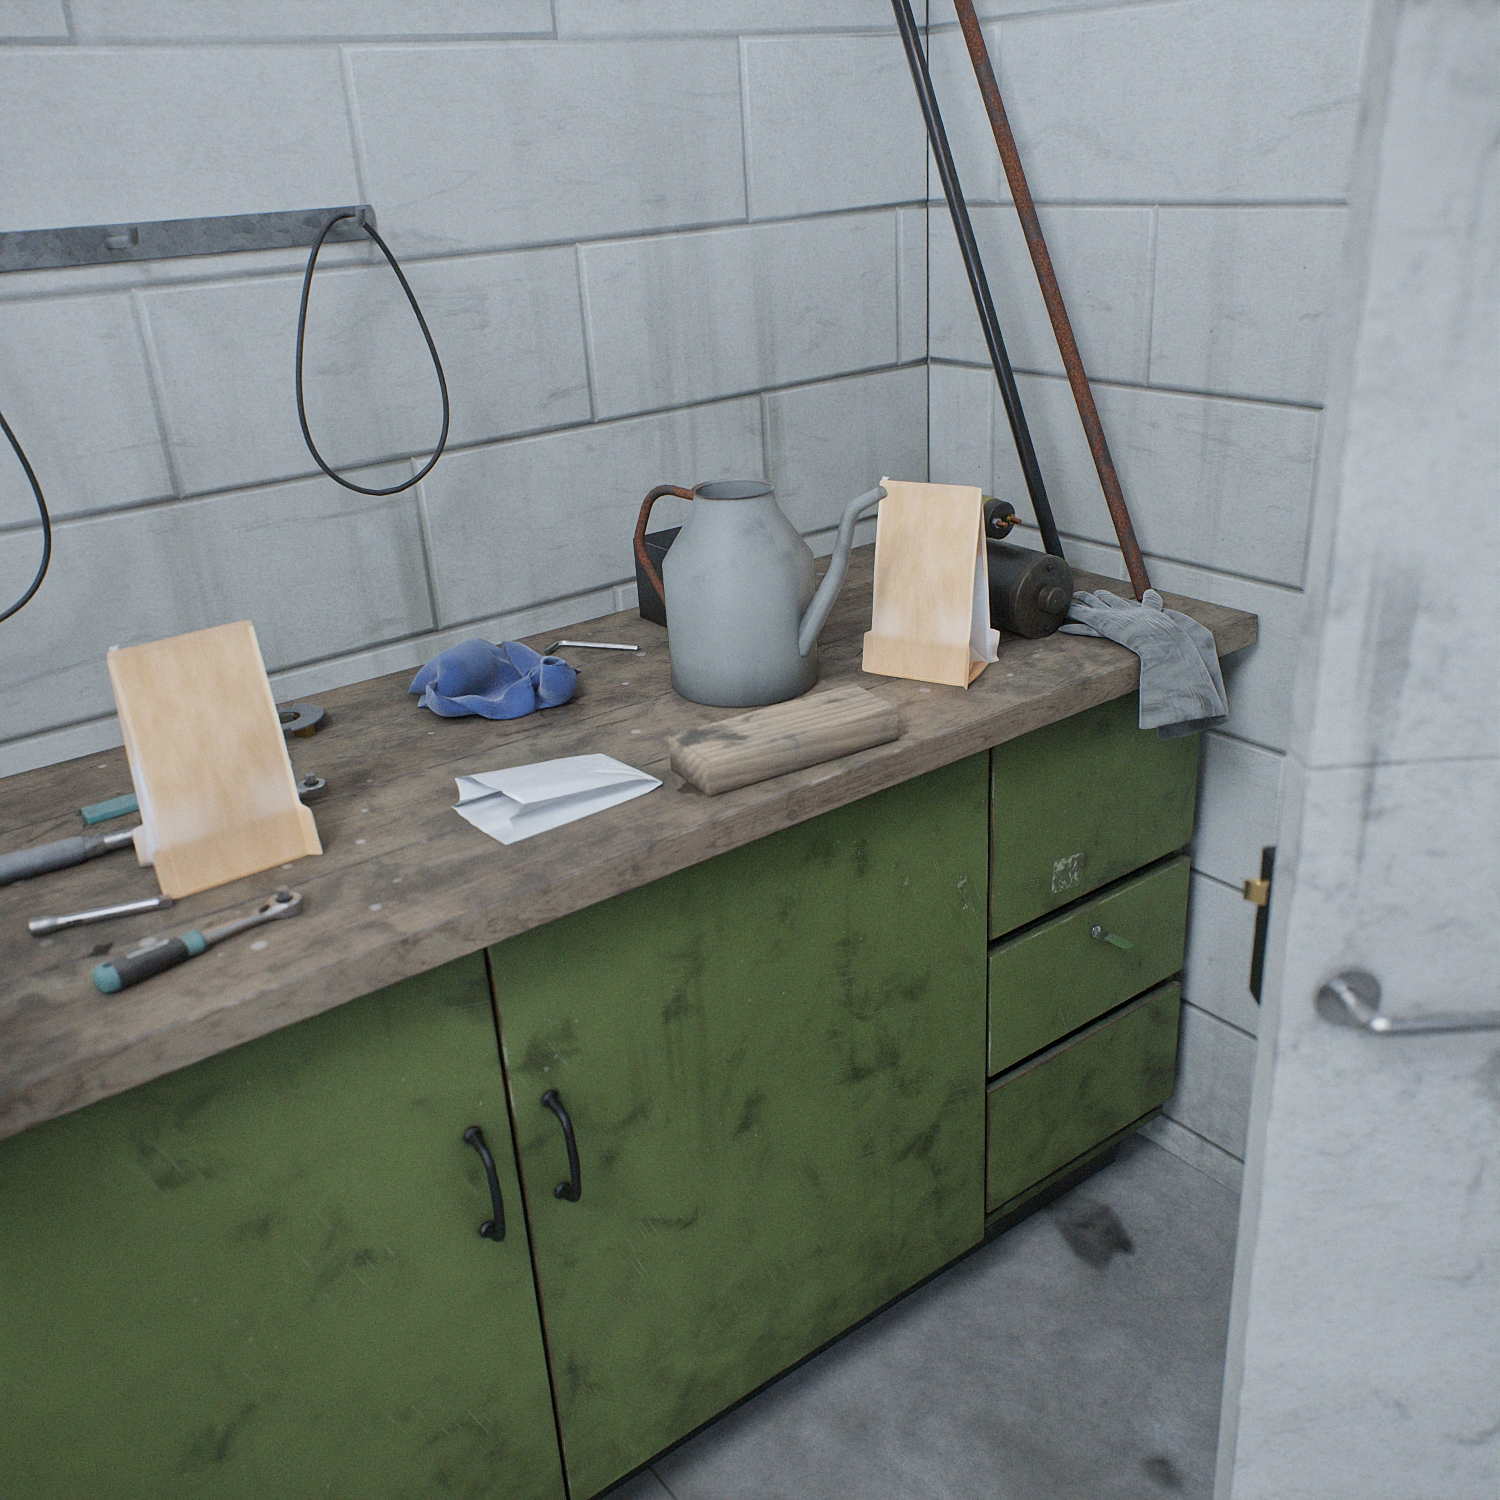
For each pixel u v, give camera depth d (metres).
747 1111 1.764
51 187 1.595
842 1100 1.868
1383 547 0.984
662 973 1.609
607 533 2.157
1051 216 2.143
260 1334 1.430
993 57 2.147
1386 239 0.902
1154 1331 2.162
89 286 1.646
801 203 2.190
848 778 1.626
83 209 1.619
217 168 1.688
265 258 1.749
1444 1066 1.164
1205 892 2.279
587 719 1.810
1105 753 1.986
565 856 1.464
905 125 2.263
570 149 1.942
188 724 1.407
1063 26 2.033
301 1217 1.417
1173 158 1.950
